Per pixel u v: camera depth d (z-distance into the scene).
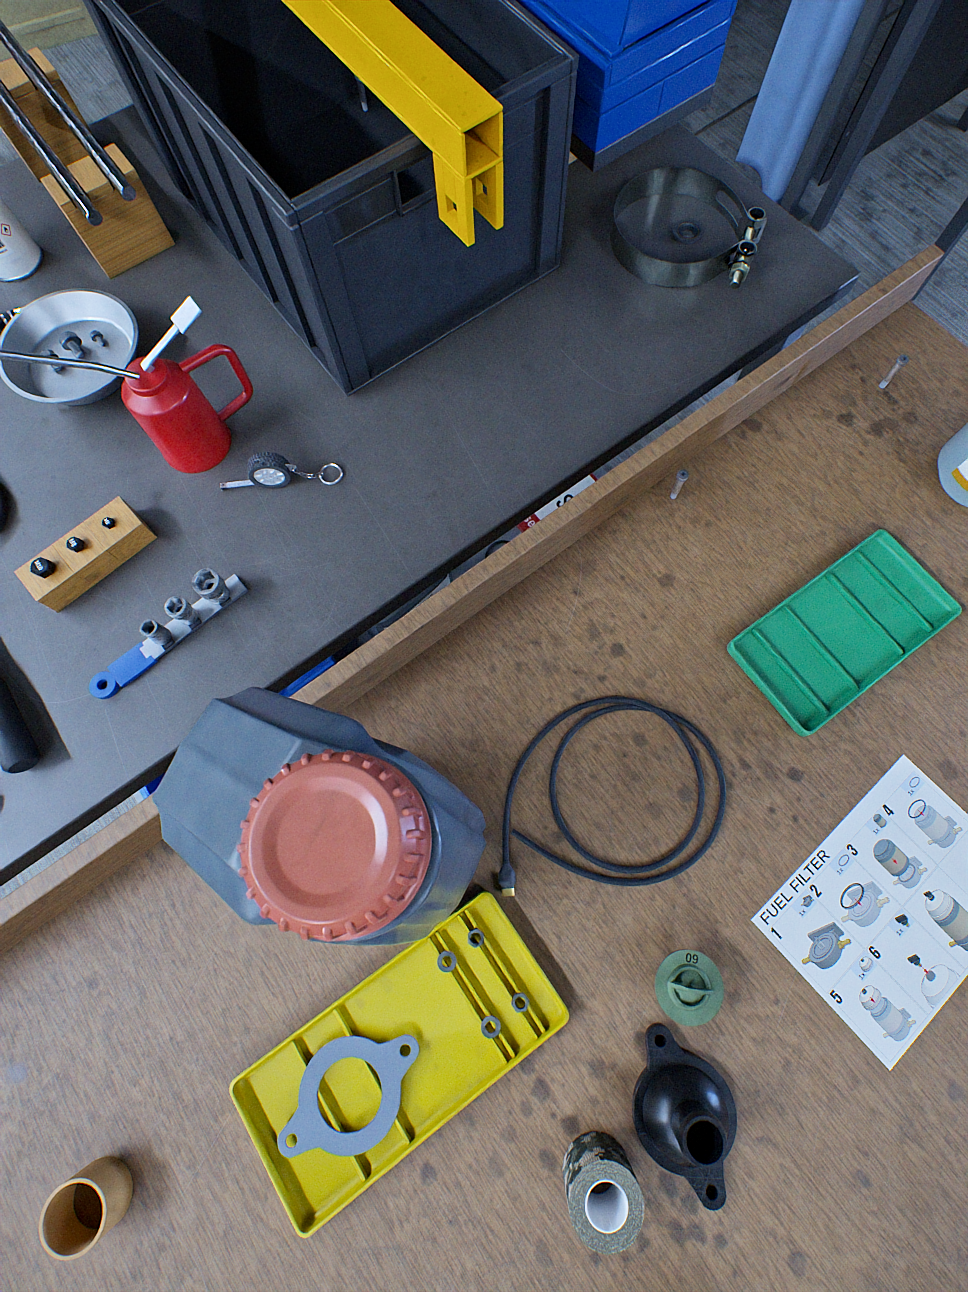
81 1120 0.500
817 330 0.661
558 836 0.565
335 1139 0.484
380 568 0.646
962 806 0.570
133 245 0.753
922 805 0.570
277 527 0.661
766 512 0.663
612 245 0.771
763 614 0.628
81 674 0.613
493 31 0.605
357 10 0.511
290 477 0.679
